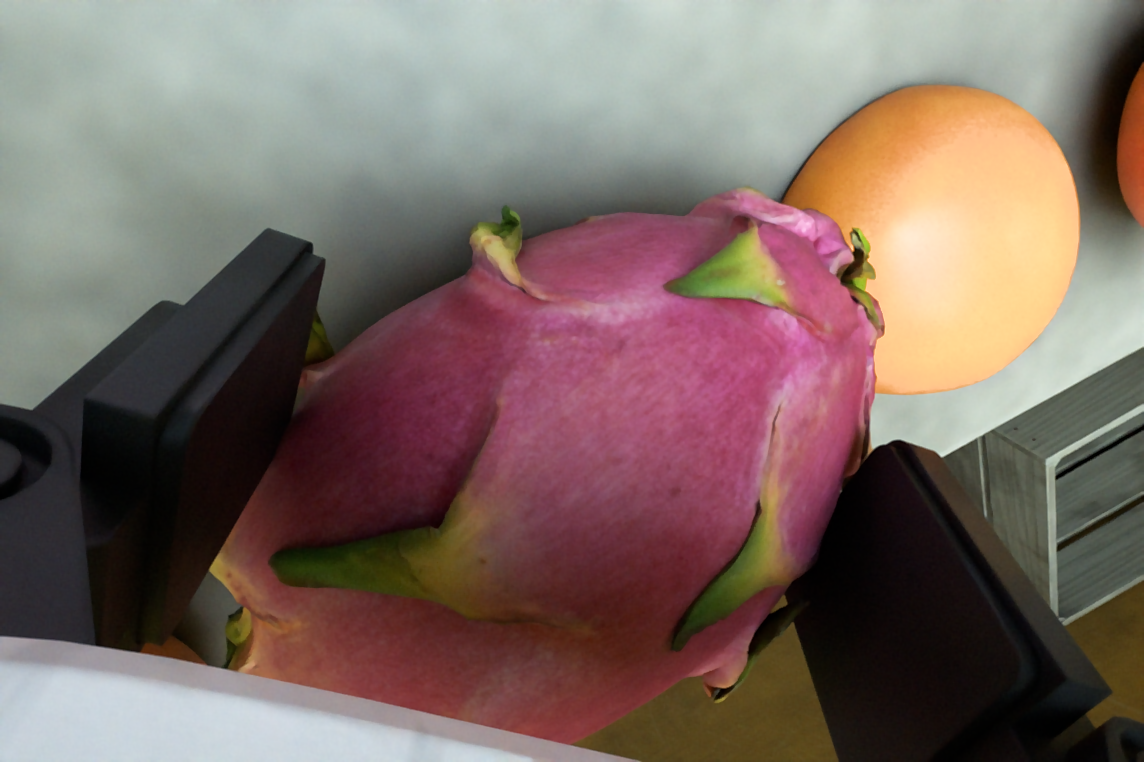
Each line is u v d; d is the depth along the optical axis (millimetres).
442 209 134
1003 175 137
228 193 121
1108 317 206
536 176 136
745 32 137
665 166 144
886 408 194
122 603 60
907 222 137
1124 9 162
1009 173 137
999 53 157
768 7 136
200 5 109
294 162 122
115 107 111
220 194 121
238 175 120
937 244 137
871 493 99
